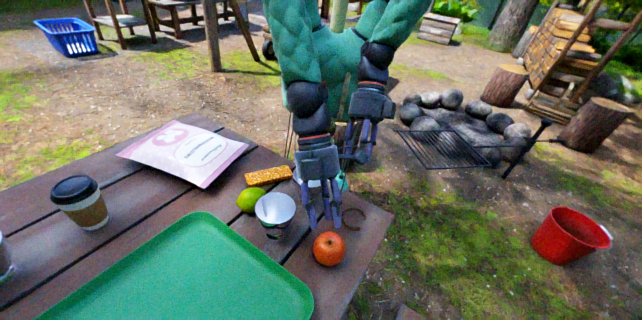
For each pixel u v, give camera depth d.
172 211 0.565
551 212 1.443
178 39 3.706
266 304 0.440
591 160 2.424
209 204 0.591
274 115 2.377
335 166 0.473
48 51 2.875
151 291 0.434
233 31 4.365
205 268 0.475
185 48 3.464
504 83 3.002
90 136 1.847
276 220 0.559
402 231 1.519
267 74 3.102
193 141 0.662
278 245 0.531
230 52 3.542
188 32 4.021
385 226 0.602
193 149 0.643
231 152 0.688
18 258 0.452
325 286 0.477
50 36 2.726
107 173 0.627
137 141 0.733
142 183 0.616
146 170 0.650
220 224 0.532
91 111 2.084
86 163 0.645
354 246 0.551
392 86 3.277
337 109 0.919
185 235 0.522
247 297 0.445
